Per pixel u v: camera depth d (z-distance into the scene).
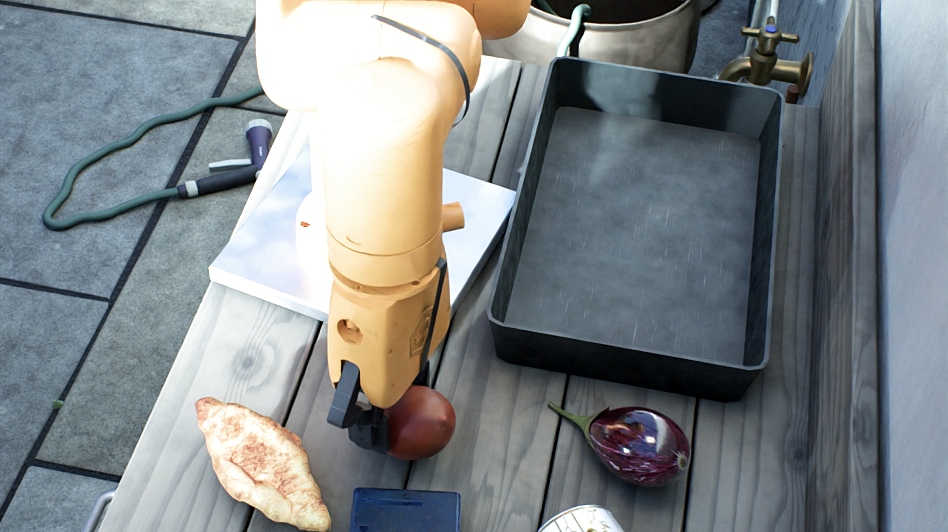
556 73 1.293
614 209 1.223
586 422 1.039
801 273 1.182
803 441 1.059
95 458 2.055
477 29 0.879
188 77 2.675
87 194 2.443
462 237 1.172
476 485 1.020
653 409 1.075
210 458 1.028
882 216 1.050
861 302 0.971
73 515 1.986
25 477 2.029
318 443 1.042
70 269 2.318
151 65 2.696
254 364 1.092
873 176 1.063
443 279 0.908
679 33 2.420
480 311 1.139
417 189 0.818
